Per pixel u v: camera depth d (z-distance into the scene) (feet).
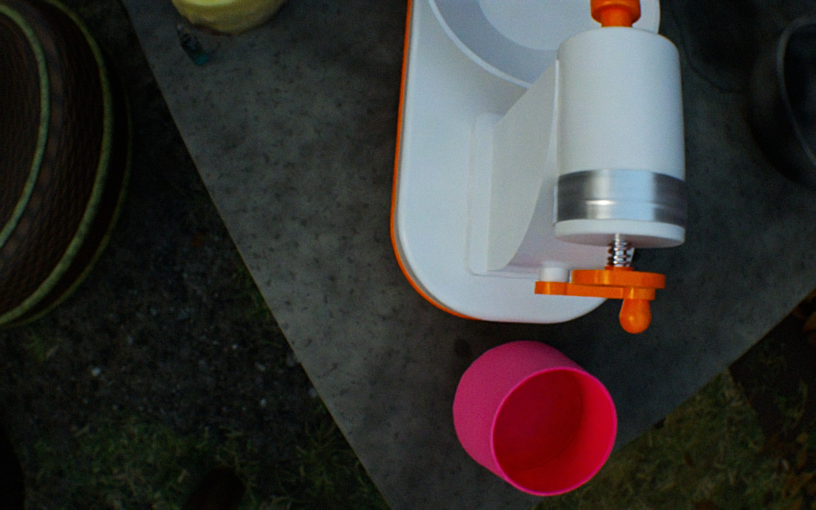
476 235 0.854
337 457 2.665
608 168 0.513
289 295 1.019
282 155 1.033
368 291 1.035
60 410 2.520
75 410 2.531
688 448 2.859
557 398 1.024
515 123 0.737
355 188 1.044
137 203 2.637
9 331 2.512
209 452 2.599
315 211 1.033
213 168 1.018
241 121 1.029
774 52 0.919
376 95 1.058
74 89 2.109
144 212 2.639
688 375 1.091
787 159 0.962
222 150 1.022
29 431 2.487
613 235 0.522
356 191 1.043
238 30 1.023
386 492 1.014
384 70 1.063
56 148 2.019
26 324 2.527
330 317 1.025
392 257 1.043
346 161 1.045
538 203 0.629
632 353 1.080
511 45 0.883
